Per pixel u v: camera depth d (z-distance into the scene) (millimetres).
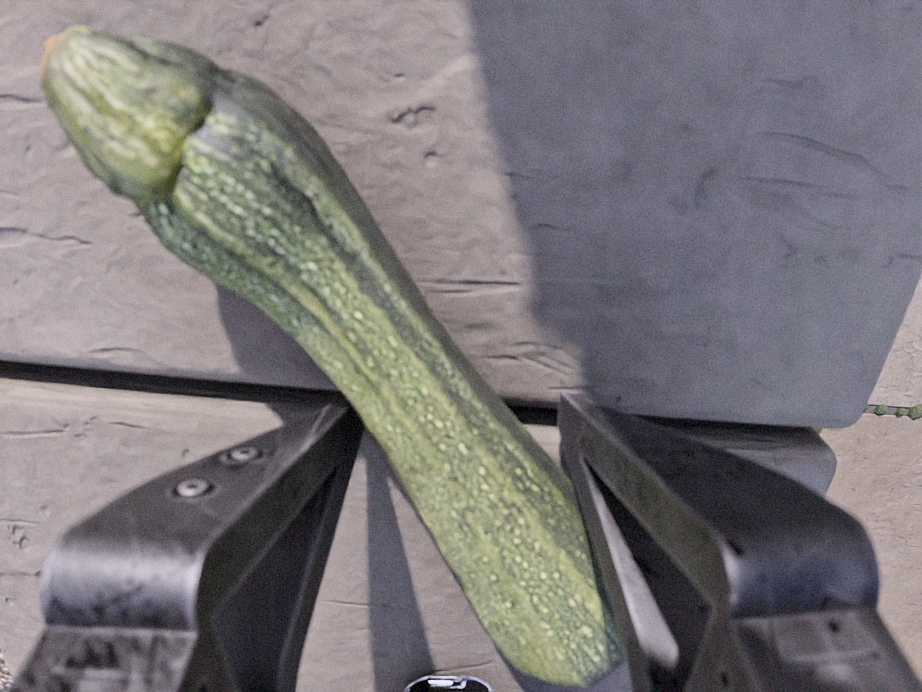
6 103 116
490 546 125
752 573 69
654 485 90
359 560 171
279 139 94
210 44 113
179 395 153
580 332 143
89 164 89
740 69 119
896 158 128
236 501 83
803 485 83
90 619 68
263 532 88
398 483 160
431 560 172
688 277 138
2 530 163
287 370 144
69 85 81
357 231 108
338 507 127
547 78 119
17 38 111
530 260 135
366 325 113
